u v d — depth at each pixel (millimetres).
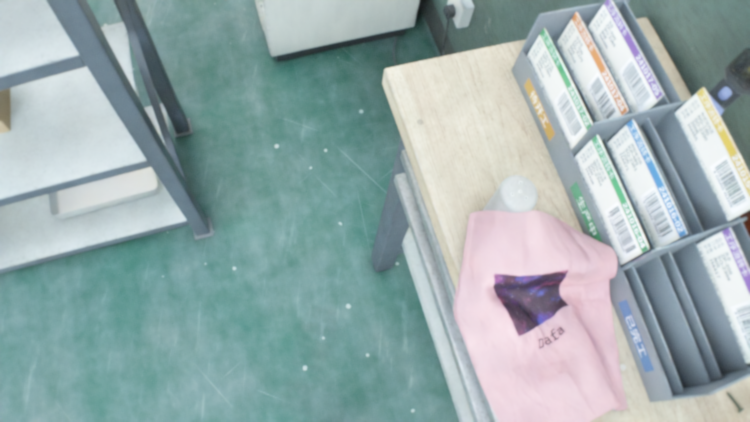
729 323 615
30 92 1233
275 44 1778
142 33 1320
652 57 712
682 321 641
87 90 1241
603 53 747
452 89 820
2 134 1193
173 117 1687
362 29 1837
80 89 1241
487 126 801
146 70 1299
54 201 1520
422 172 771
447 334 859
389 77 821
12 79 831
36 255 1482
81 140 1197
